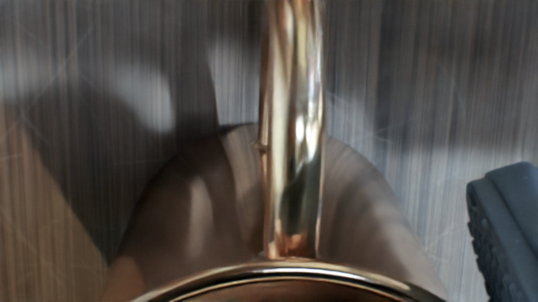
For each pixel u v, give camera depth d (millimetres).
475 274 234
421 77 217
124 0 209
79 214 225
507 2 212
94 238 227
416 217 228
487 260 131
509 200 120
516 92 219
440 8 212
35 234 227
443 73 217
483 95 219
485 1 212
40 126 218
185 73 215
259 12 211
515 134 222
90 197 224
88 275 231
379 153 223
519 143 223
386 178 225
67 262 229
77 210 225
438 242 231
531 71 217
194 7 210
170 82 216
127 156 221
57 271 230
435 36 214
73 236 227
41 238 227
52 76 214
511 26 214
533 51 216
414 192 226
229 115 219
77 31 211
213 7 210
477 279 234
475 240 139
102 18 211
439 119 220
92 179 223
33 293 232
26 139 219
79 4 209
